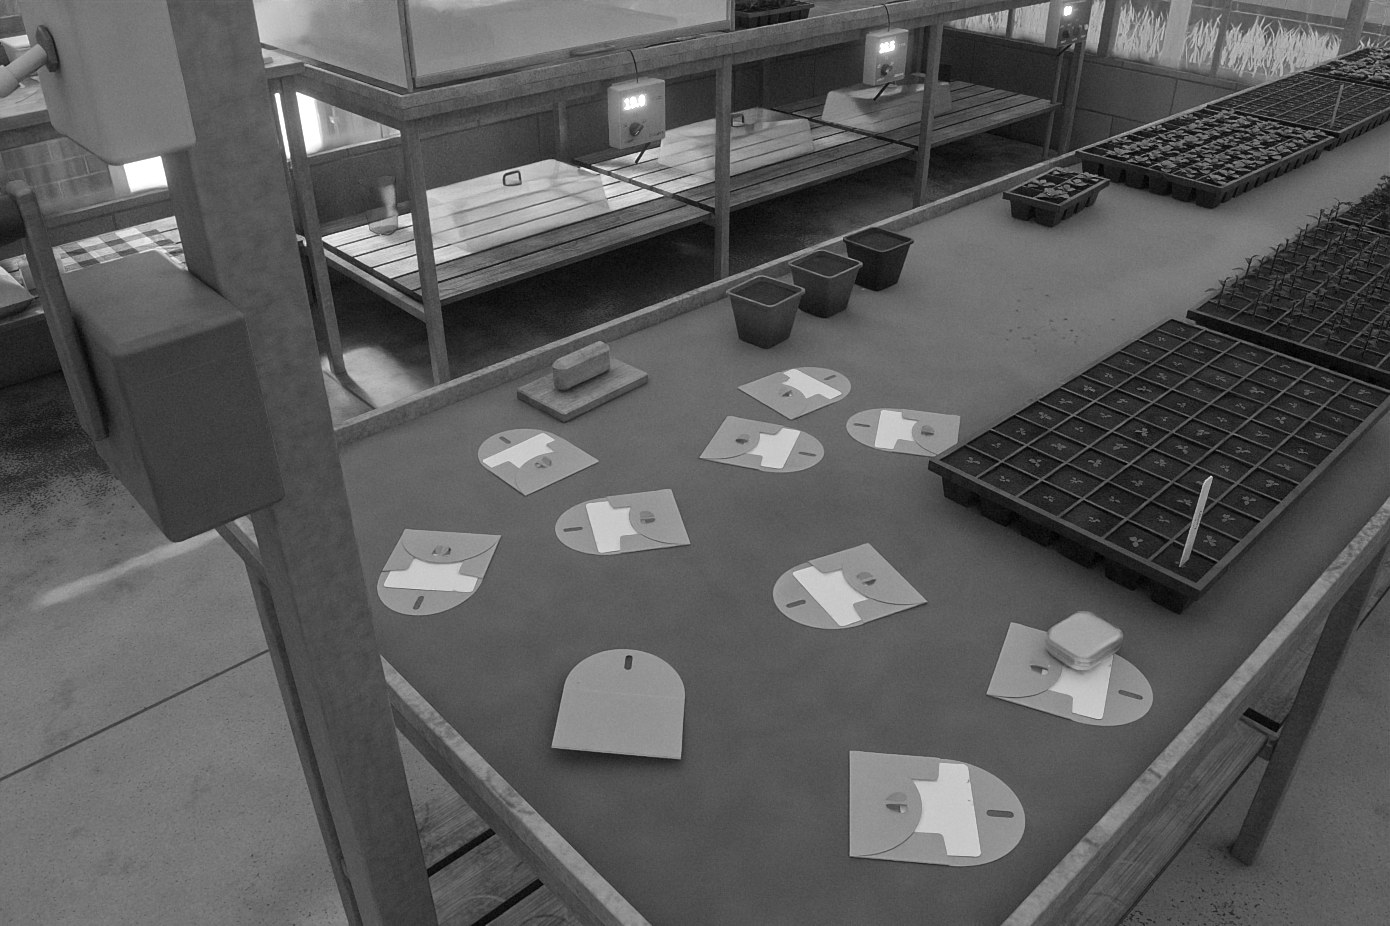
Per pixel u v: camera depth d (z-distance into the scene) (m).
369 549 1.073
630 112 2.962
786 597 1.006
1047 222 1.833
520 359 1.377
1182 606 0.968
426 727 0.846
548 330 3.368
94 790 1.821
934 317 1.530
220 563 2.368
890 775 0.821
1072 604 0.995
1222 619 0.973
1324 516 1.110
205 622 2.199
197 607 2.240
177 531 0.576
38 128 2.356
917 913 0.721
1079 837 0.772
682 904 0.729
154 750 1.901
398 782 0.825
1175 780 0.824
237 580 2.317
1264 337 1.375
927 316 1.532
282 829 1.757
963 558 1.055
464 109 2.708
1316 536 1.080
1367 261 1.589
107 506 2.558
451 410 1.311
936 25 3.862
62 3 0.463
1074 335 1.479
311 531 0.683
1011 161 4.863
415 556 1.058
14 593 2.276
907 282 1.637
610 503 1.135
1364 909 1.602
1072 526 1.017
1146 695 0.892
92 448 2.787
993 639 0.955
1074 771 0.825
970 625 0.971
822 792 0.811
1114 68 4.665
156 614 2.220
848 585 1.020
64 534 2.461
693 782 0.821
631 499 1.142
